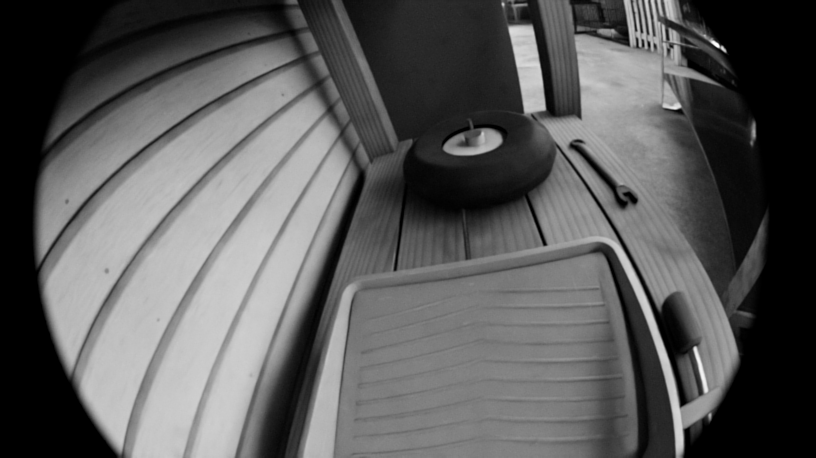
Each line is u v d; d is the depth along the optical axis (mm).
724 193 302
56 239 103
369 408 208
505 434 161
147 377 165
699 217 453
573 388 164
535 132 379
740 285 184
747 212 244
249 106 375
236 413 244
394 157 635
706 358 135
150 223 207
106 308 147
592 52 1711
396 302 269
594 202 337
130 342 159
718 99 502
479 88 686
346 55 511
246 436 246
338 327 258
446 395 197
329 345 238
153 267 206
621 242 282
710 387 112
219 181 311
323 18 458
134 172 197
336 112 678
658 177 602
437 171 389
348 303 285
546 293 222
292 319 394
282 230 421
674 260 225
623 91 1054
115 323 151
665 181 581
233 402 248
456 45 616
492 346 211
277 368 336
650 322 149
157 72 212
